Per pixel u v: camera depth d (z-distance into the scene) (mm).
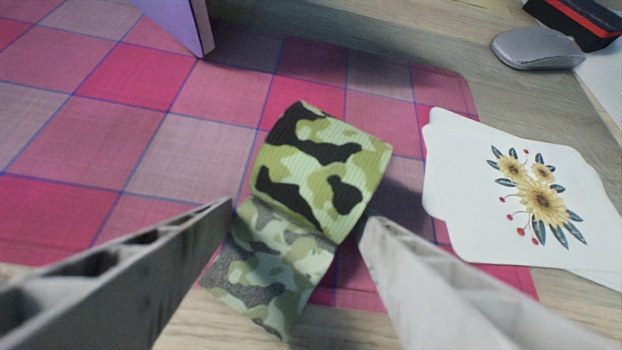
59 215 125
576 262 157
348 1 291
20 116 148
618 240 173
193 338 111
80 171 137
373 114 197
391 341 123
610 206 188
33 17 191
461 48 278
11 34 179
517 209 169
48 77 166
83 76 171
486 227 157
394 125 195
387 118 198
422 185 170
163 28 203
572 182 193
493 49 282
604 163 217
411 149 185
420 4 317
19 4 196
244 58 207
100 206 130
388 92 214
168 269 66
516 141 206
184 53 198
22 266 114
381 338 123
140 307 55
